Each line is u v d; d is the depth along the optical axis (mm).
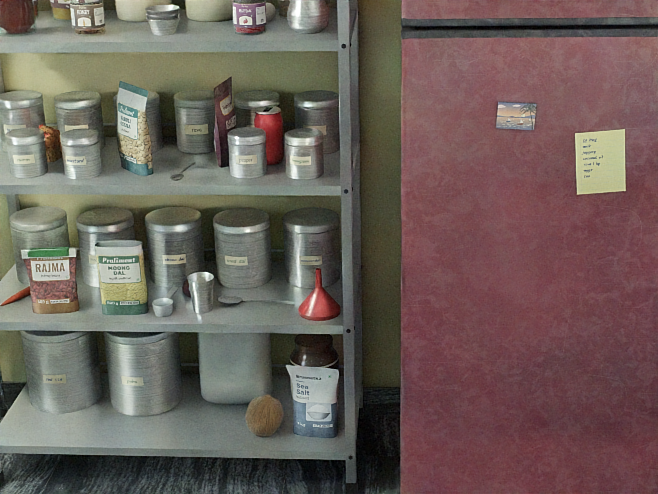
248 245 2743
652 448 2315
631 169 2095
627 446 2317
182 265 2784
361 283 2965
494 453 2346
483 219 2153
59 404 2896
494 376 2278
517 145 2093
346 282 2540
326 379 2721
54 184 2507
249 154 2493
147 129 2520
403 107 2084
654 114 2053
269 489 2782
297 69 2760
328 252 2756
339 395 2955
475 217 2152
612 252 2160
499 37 2020
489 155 2104
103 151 2735
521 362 2262
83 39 2402
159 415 2892
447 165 2117
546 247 2165
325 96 2656
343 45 2333
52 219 2796
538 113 2067
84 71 2800
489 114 2075
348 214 2478
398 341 3021
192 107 2653
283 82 2775
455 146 2102
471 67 2044
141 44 2369
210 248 2939
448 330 2246
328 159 2636
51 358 2846
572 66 2031
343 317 2574
